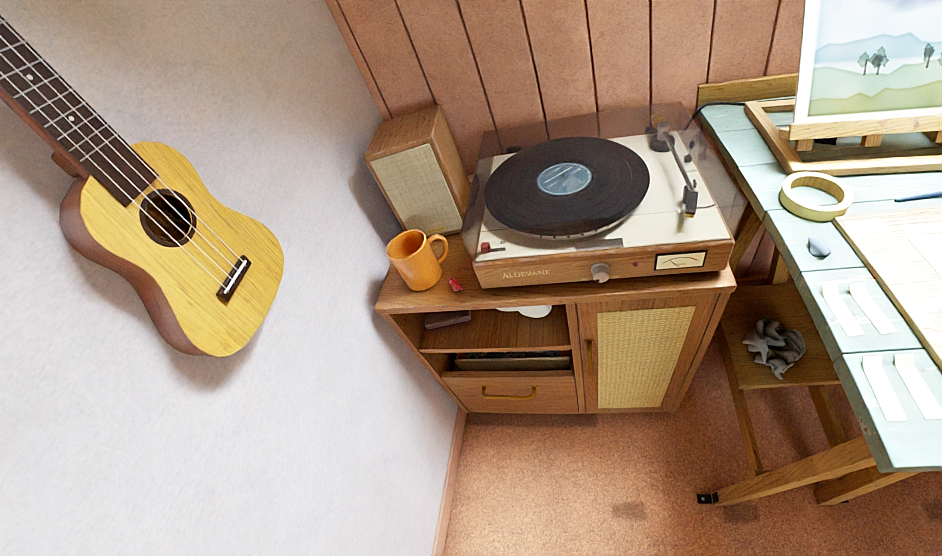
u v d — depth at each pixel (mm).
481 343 832
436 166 666
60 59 261
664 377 798
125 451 303
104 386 293
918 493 656
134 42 324
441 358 1004
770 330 791
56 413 253
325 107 655
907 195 388
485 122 830
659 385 834
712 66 622
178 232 375
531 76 722
